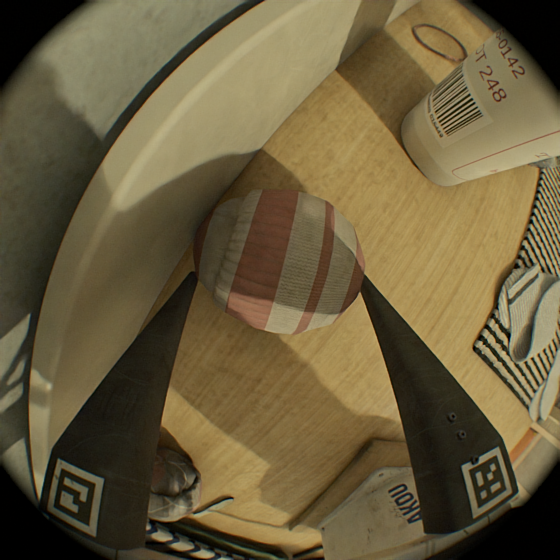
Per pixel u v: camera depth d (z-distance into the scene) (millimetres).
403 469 160
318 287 91
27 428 91
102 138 68
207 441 165
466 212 147
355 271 98
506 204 147
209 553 145
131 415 54
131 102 68
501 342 157
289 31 58
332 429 165
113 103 61
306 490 175
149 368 69
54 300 59
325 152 142
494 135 69
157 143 56
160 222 90
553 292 139
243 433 164
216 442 165
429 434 53
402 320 93
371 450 159
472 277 153
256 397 160
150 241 92
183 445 165
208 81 54
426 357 76
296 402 161
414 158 137
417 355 77
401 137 141
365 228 148
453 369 162
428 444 51
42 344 61
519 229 150
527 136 53
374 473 159
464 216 148
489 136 72
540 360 164
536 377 167
